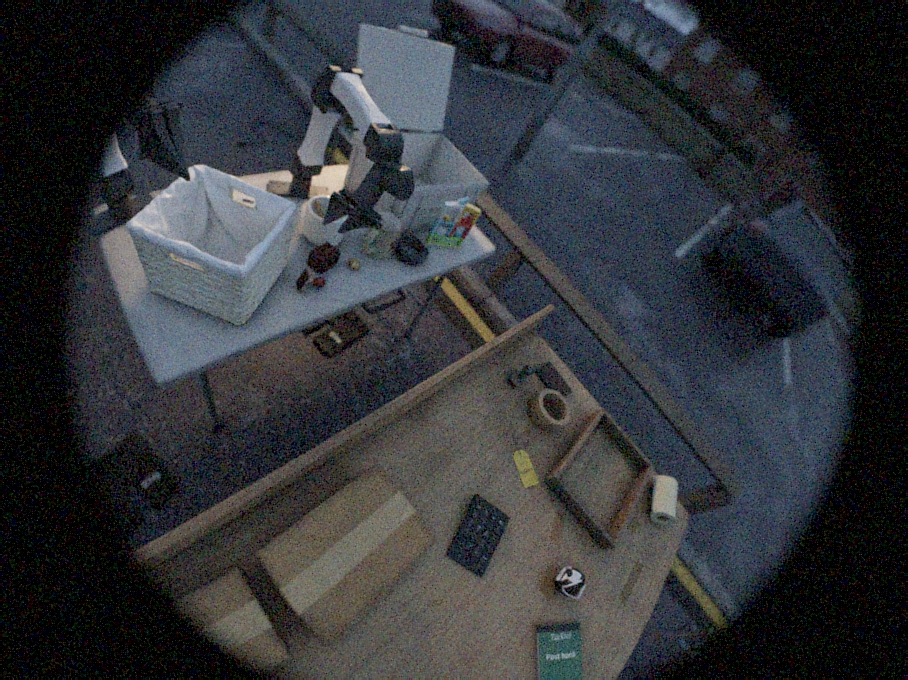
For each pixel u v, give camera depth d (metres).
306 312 0.897
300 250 0.999
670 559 0.841
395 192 0.775
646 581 0.774
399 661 0.498
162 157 0.518
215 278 0.667
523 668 0.562
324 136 0.932
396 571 0.495
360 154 1.126
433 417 0.780
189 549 0.462
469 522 0.668
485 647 0.562
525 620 0.617
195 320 0.753
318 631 0.409
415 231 1.268
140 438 1.107
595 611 0.681
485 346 0.819
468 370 0.881
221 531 0.497
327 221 0.837
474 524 0.669
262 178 1.090
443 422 0.784
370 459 0.670
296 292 0.917
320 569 0.454
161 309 0.728
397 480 0.670
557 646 0.600
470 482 0.733
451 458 0.745
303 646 0.456
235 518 0.499
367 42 0.960
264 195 0.786
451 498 0.696
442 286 2.212
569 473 0.850
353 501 0.526
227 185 0.769
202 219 0.801
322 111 0.844
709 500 1.826
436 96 1.249
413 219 1.190
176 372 0.678
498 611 0.608
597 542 0.775
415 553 0.521
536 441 0.869
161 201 0.650
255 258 0.677
